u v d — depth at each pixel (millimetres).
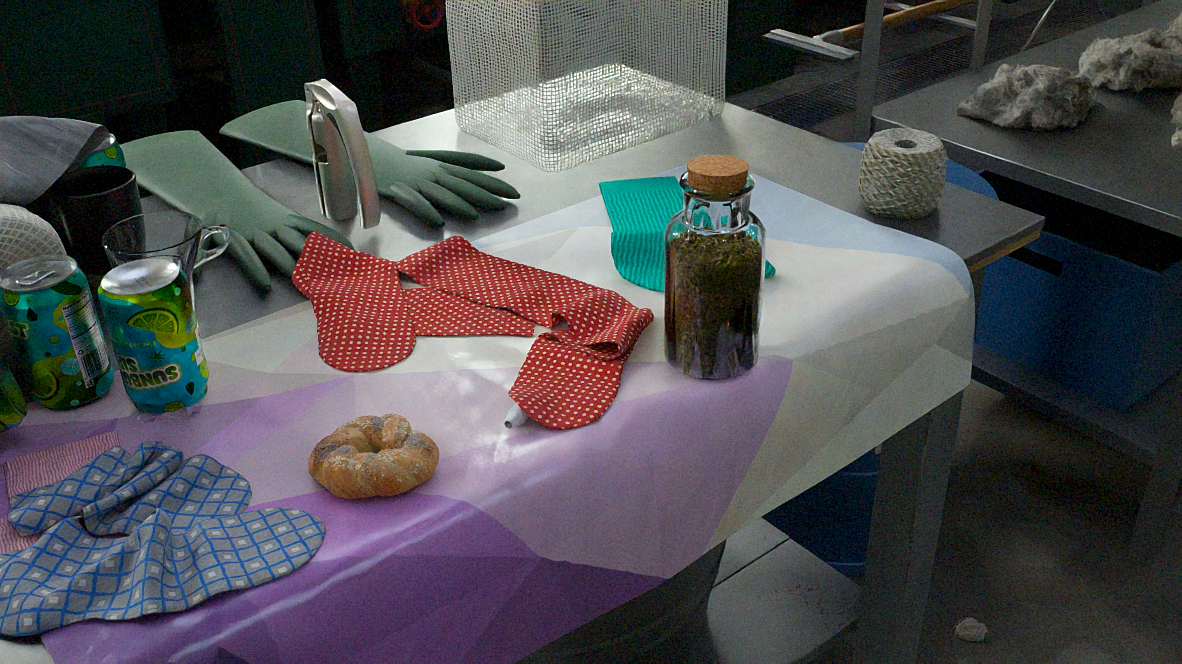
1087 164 1852
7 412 858
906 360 1075
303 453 877
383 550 780
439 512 809
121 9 2651
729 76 3904
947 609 1860
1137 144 1917
